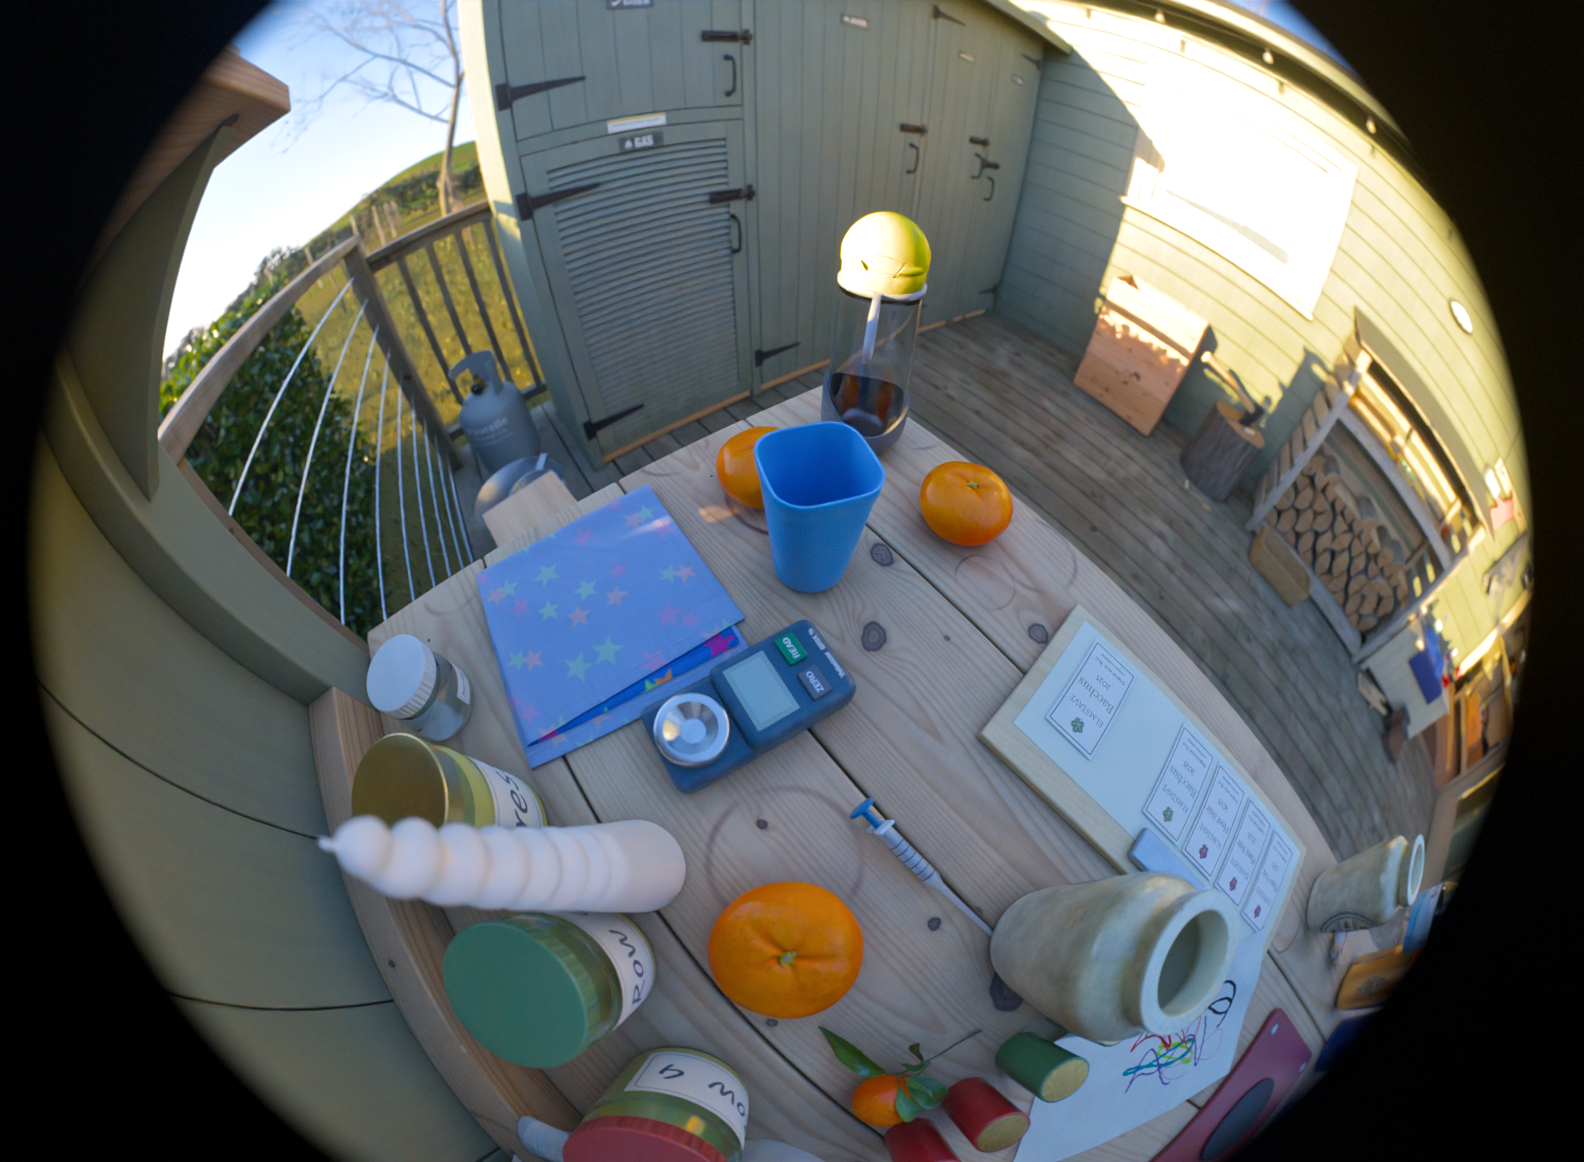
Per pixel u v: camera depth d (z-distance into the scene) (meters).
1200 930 0.086
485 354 1.318
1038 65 1.145
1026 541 0.340
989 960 0.169
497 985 0.094
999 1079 0.116
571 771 0.243
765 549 0.335
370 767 0.138
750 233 1.310
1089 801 0.212
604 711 0.259
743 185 1.157
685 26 0.637
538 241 0.939
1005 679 0.273
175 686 0.075
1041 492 1.571
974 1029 0.143
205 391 0.161
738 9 0.642
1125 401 1.840
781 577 0.307
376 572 1.348
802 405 0.439
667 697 0.251
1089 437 1.799
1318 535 1.167
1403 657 0.660
